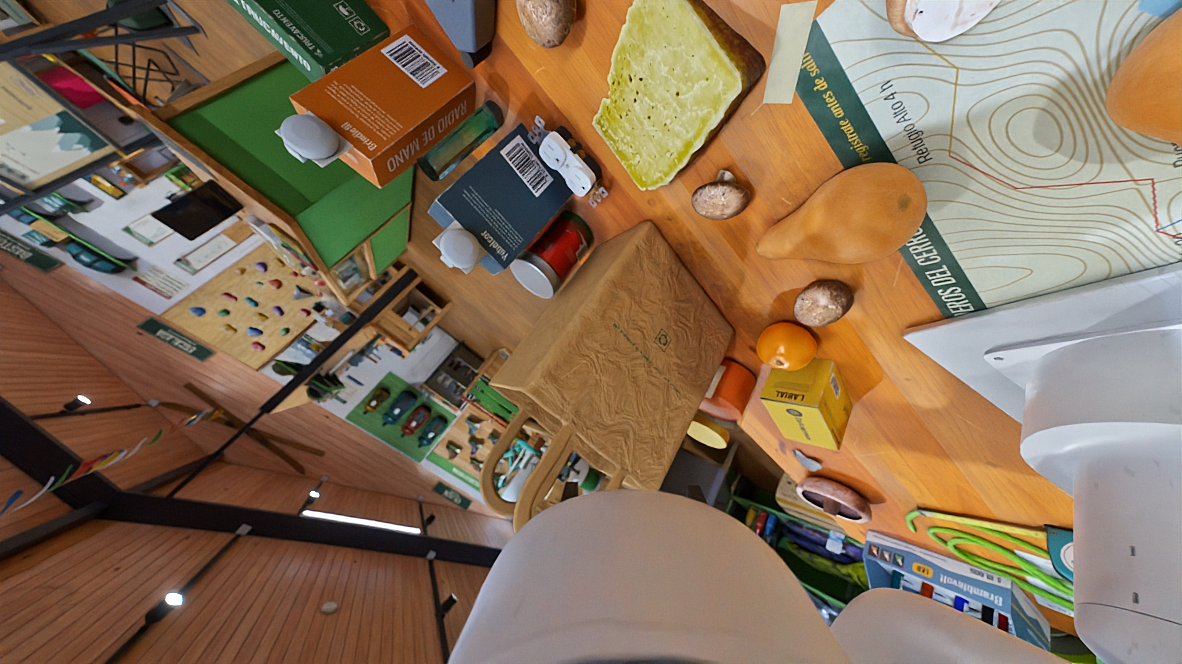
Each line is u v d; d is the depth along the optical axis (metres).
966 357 0.325
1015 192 0.232
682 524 0.073
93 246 4.782
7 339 3.965
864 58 0.219
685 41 0.243
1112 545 0.216
